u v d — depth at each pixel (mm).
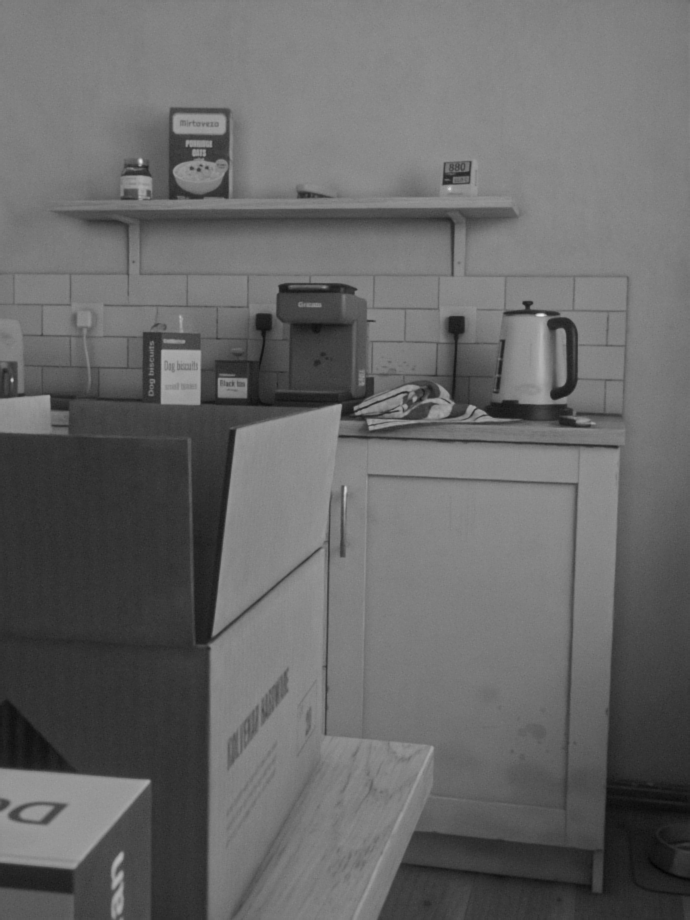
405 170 2648
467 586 2208
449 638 2224
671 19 2496
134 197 2629
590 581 2148
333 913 569
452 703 2233
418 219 2650
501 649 2203
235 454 503
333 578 2257
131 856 407
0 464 505
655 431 2572
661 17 2501
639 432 2580
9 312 2885
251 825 591
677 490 2572
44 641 519
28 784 420
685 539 2576
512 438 2145
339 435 2253
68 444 498
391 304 2671
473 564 2202
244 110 2720
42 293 2861
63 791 414
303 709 714
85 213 2683
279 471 596
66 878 354
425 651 2236
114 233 2816
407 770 765
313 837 657
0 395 2432
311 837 657
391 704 2260
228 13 2710
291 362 2471
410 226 2656
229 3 2708
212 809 518
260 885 597
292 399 2352
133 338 2818
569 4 2540
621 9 2517
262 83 2706
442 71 2612
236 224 2746
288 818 683
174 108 2637
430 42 2613
